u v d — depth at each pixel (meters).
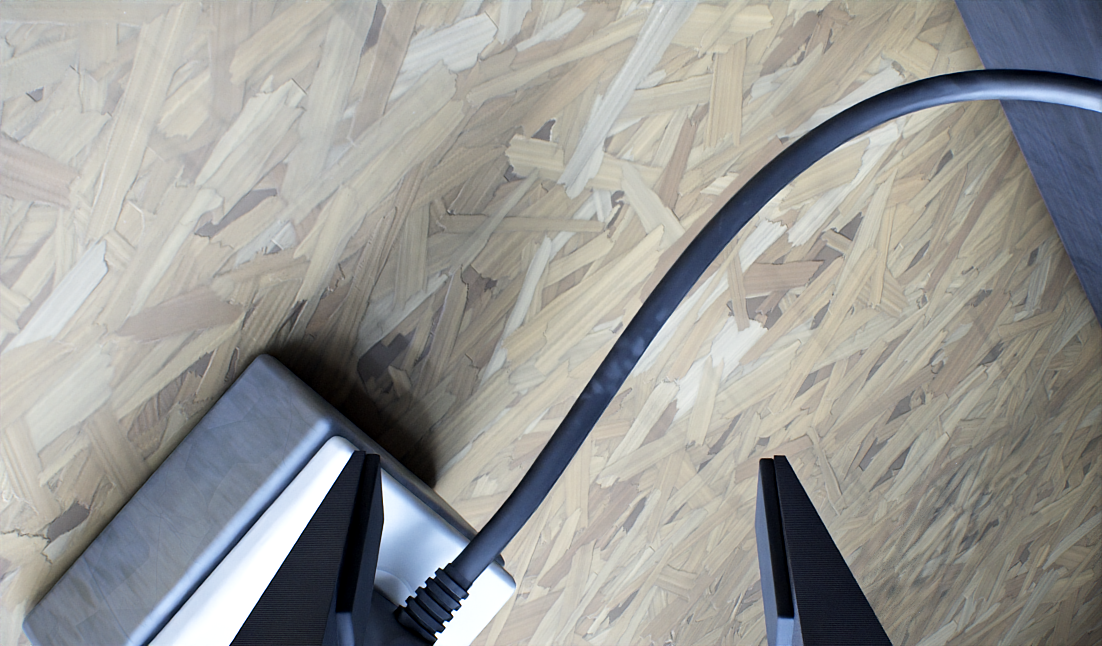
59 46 0.361
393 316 0.453
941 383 0.635
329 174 0.419
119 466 0.420
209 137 0.394
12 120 0.362
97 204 0.384
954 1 0.538
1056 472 0.723
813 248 0.551
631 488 0.549
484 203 0.455
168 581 0.403
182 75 0.382
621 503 0.550
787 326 0.561
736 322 0.544
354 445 0.414
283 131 0.405
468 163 0.445
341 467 0.401
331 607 0.211
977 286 0.621
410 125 0.428
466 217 0.453
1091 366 0.700
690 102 0.486
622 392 0.525
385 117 0.422
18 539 0.412
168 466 0.422
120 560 0.414
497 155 0.450
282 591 0.213
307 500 0.400
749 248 0.531
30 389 0.395
